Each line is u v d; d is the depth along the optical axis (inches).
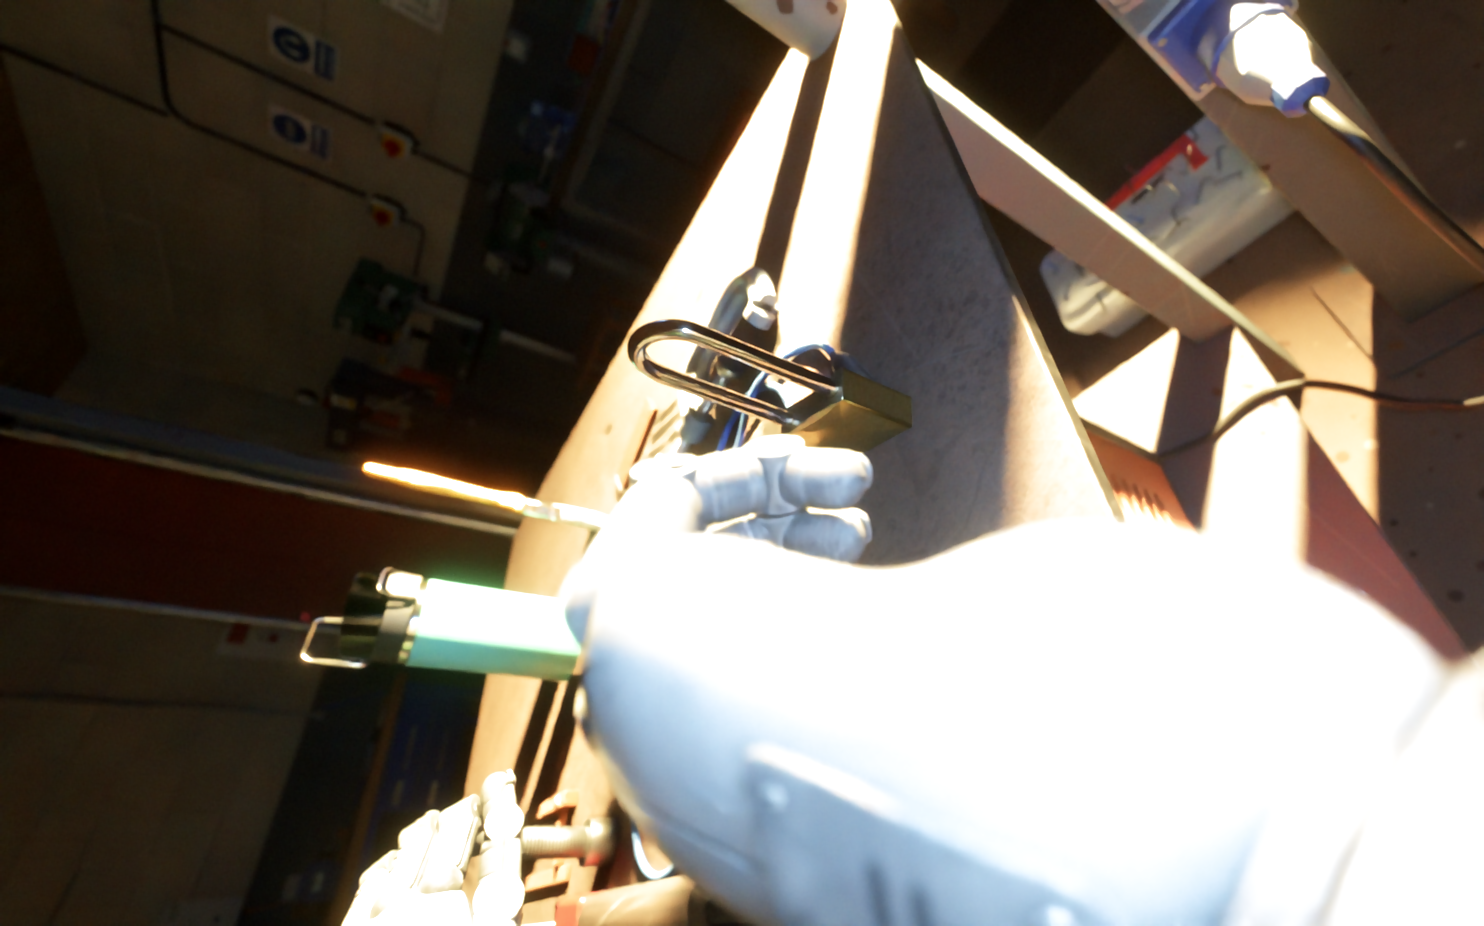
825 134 18.25
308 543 53.01
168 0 90.03
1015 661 2.22
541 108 79.86
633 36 73.32
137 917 101.20
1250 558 2.27
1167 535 2.45
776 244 19.23
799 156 19.50
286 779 119.56
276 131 105.23
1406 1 35.58
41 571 53.56
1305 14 40.23
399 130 105.79
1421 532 29.35
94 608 117.28
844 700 2.62
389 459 155.05
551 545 36.05
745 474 5.77
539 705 28.95
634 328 32.55
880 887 2.55
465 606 21.61
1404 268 28.35
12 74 96.01
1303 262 36.58
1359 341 32.98
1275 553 27.20
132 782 108.54
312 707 127.19
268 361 145.89
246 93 100.43
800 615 2.94
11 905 95.26
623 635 3.46
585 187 117.26
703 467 5.74
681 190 119.09
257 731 120.75
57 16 90.67
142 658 117.33
